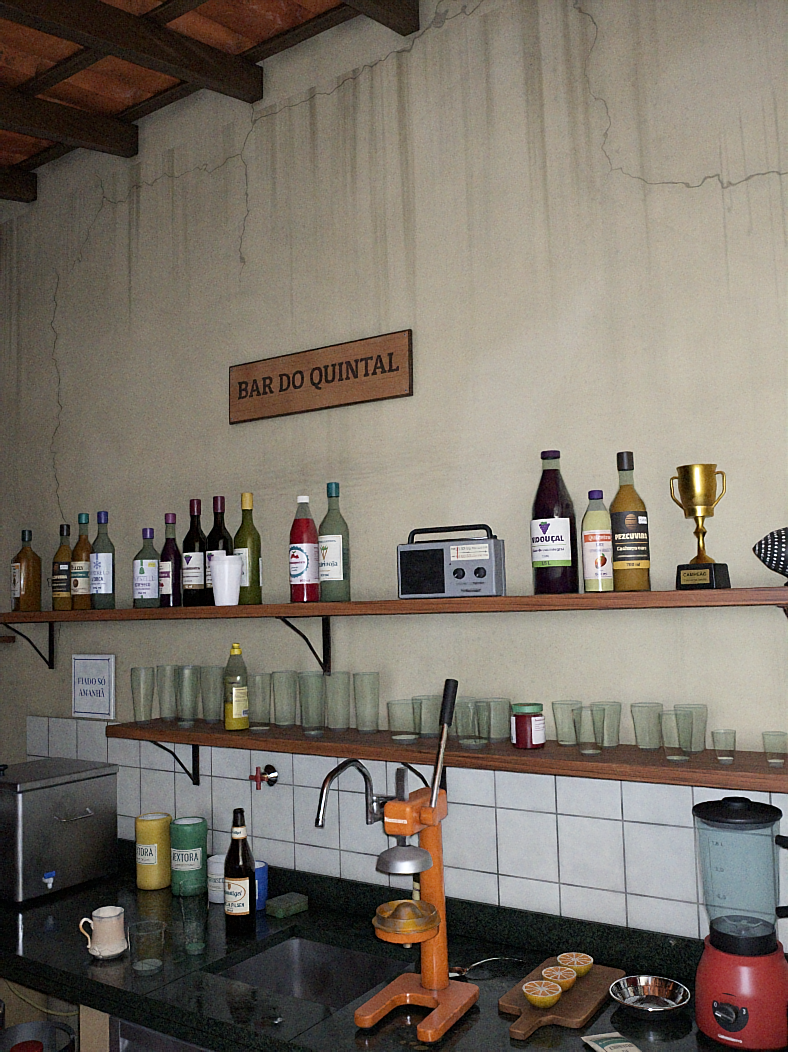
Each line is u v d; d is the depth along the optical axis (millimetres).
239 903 2111
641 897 1861
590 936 1904
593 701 1954
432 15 2294
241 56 2544
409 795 1716
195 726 2409
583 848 1937
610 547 1850
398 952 2013
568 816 1960
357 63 2421
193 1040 1702
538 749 1872
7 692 3118
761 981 1491
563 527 1890
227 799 2511
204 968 1931
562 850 1963
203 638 2610
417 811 1657
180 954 2002
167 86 2698
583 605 1733
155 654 2717
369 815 2146
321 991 2124
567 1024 1602
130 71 2575
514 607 1813
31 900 2407
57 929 2178
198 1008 1723
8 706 3110
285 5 2390
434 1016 1599
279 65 2579
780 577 1758
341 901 2264
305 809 2358
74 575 2759
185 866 2419
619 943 1869
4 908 2344
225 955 1991
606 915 1900
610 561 1847
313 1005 1725
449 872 2113
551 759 1752
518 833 2022
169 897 2411
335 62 2464
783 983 1499
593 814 1929
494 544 1967
